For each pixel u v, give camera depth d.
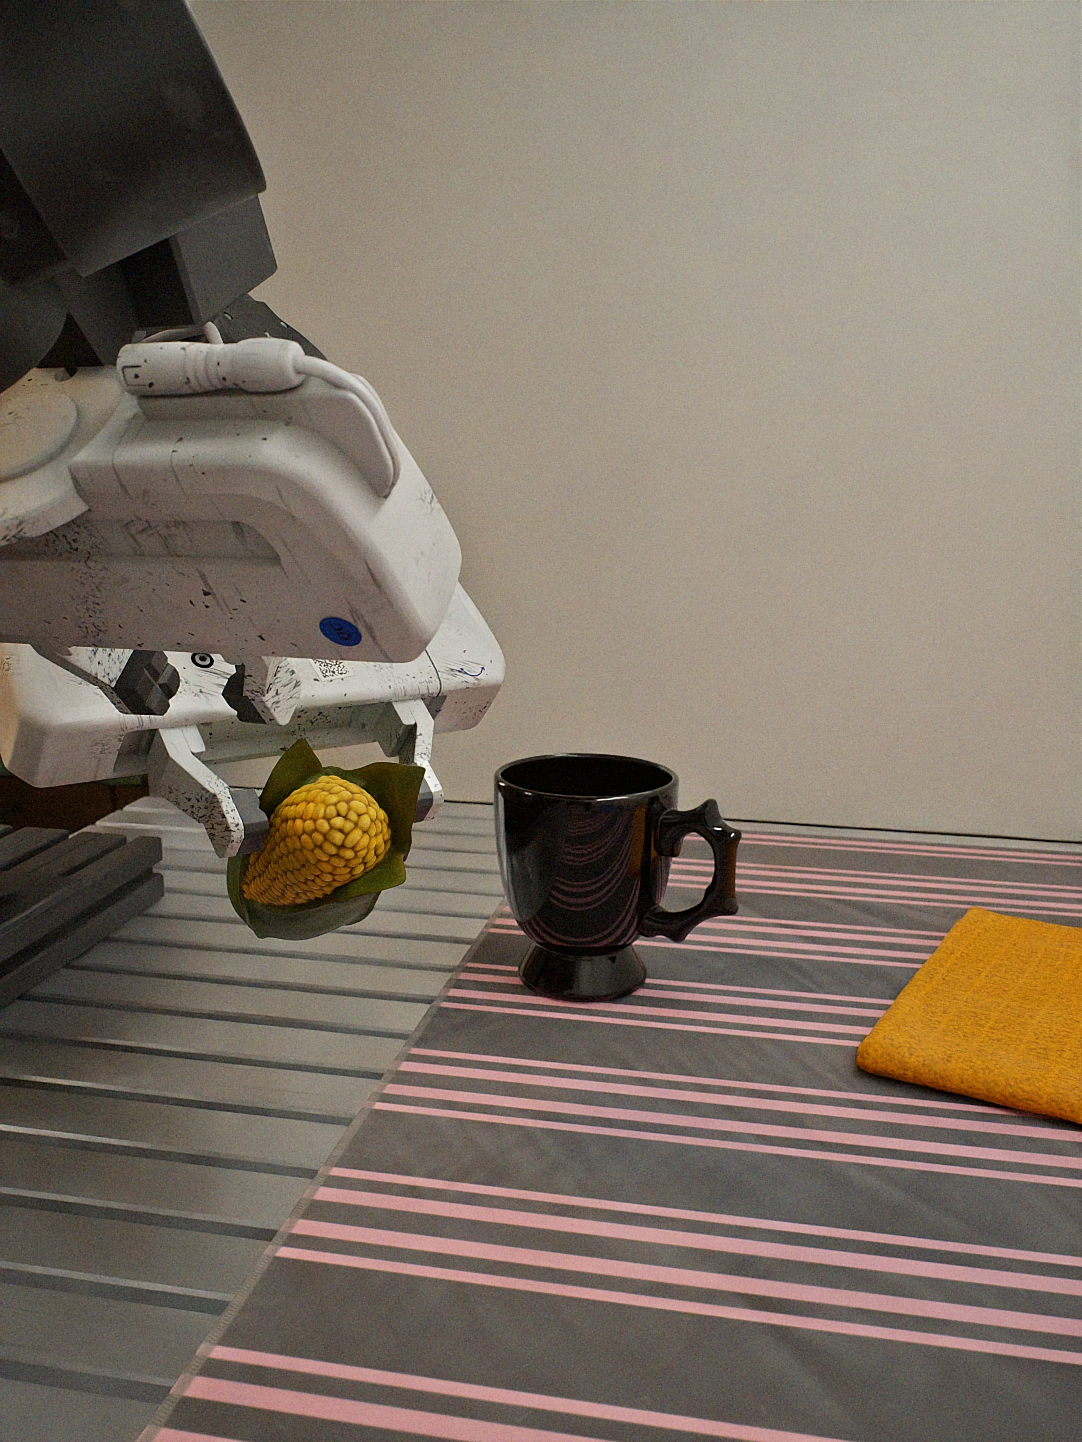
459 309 0.979
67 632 0.367
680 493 0.975
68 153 0.262
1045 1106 0.557
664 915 0.666
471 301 0.976
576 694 1.022
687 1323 0.428
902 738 0.980
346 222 0.982
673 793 0.662
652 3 0.910
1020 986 0.668
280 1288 0.443
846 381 0.936
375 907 0.818
